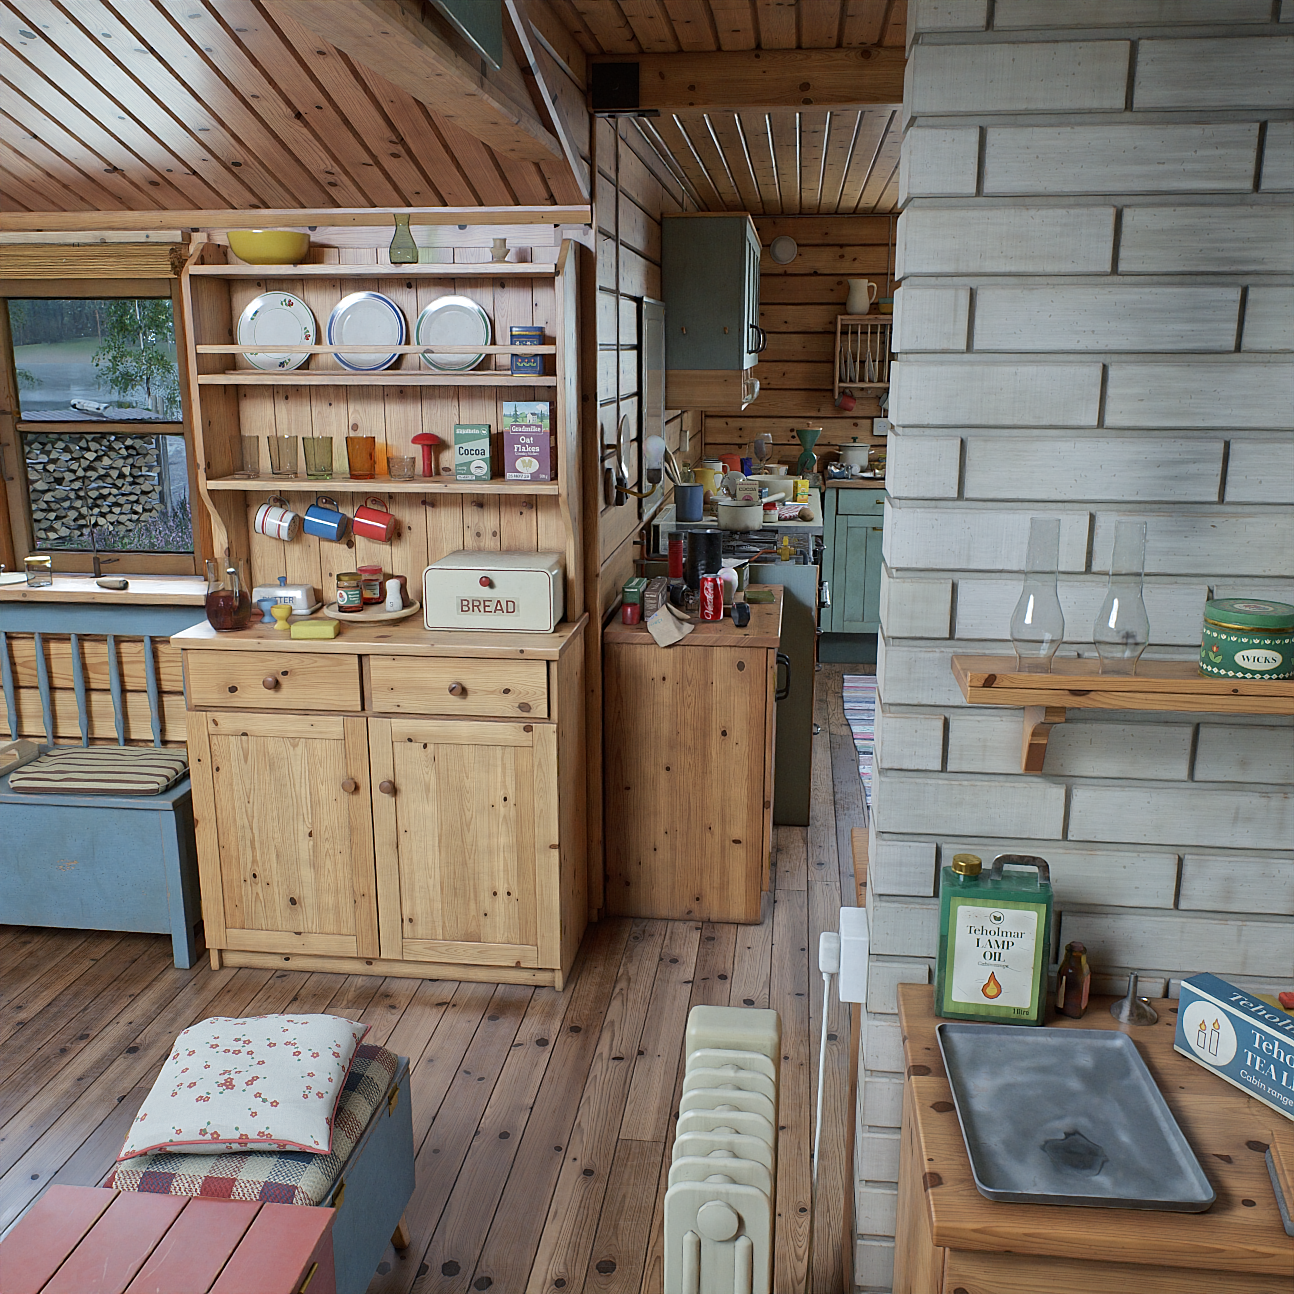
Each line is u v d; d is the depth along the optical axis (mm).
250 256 2833
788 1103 2546
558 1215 2217
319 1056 1843
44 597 3131
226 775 2940
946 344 1257
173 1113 1732
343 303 2995
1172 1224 1032
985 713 1349
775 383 6317
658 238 4279
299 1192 1699
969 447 1278
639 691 3218
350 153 2666
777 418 6362
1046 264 1228
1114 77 1182
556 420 3014
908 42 1268
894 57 2720
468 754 2854
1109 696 1186
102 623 3262
